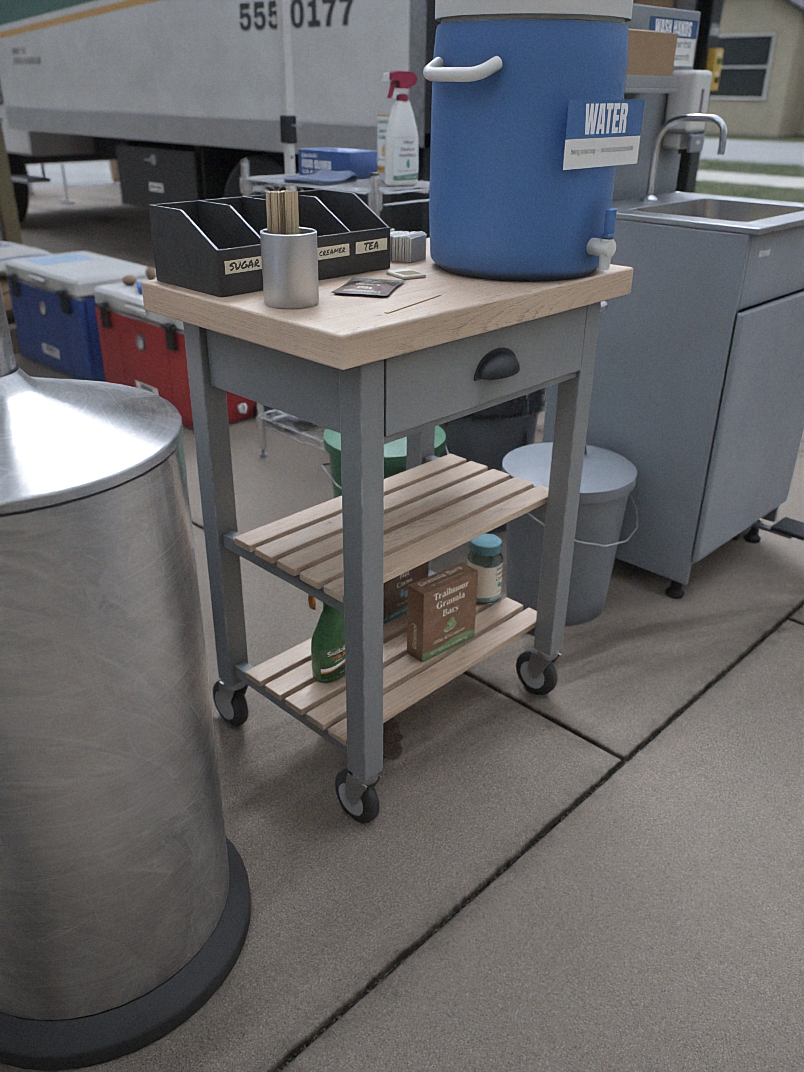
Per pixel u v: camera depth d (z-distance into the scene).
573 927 1.370
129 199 5.950
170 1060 1.178
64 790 1.000
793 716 1.835
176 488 1.006
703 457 2.047
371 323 1.136
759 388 2.070
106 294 3.422
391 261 1.536
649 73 1.986
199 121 5.119
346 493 1.260
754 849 1.513
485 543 1.825
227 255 1.248
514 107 1.263
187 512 1.057
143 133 5.544
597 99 1.279
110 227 7.932
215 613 1.655
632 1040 1.208
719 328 1.922
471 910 1.396
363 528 1.263
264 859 1.484
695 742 1.759
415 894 1.423
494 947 1.336
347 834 1.535
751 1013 1.245
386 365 1.186
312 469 2.989
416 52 3.916
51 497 0.855
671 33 1.996
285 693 1.596
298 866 1.472
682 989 1.277
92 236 7.460
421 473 1.780
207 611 2.179
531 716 1.827
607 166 1.349
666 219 1.927
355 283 1.321
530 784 1.649
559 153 1.291
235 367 1.376
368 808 1.514
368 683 1.392
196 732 1.139
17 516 0.847
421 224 4.521
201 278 1.283
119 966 1.148
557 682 1.933
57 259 3.982
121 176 5.929
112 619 0.951
